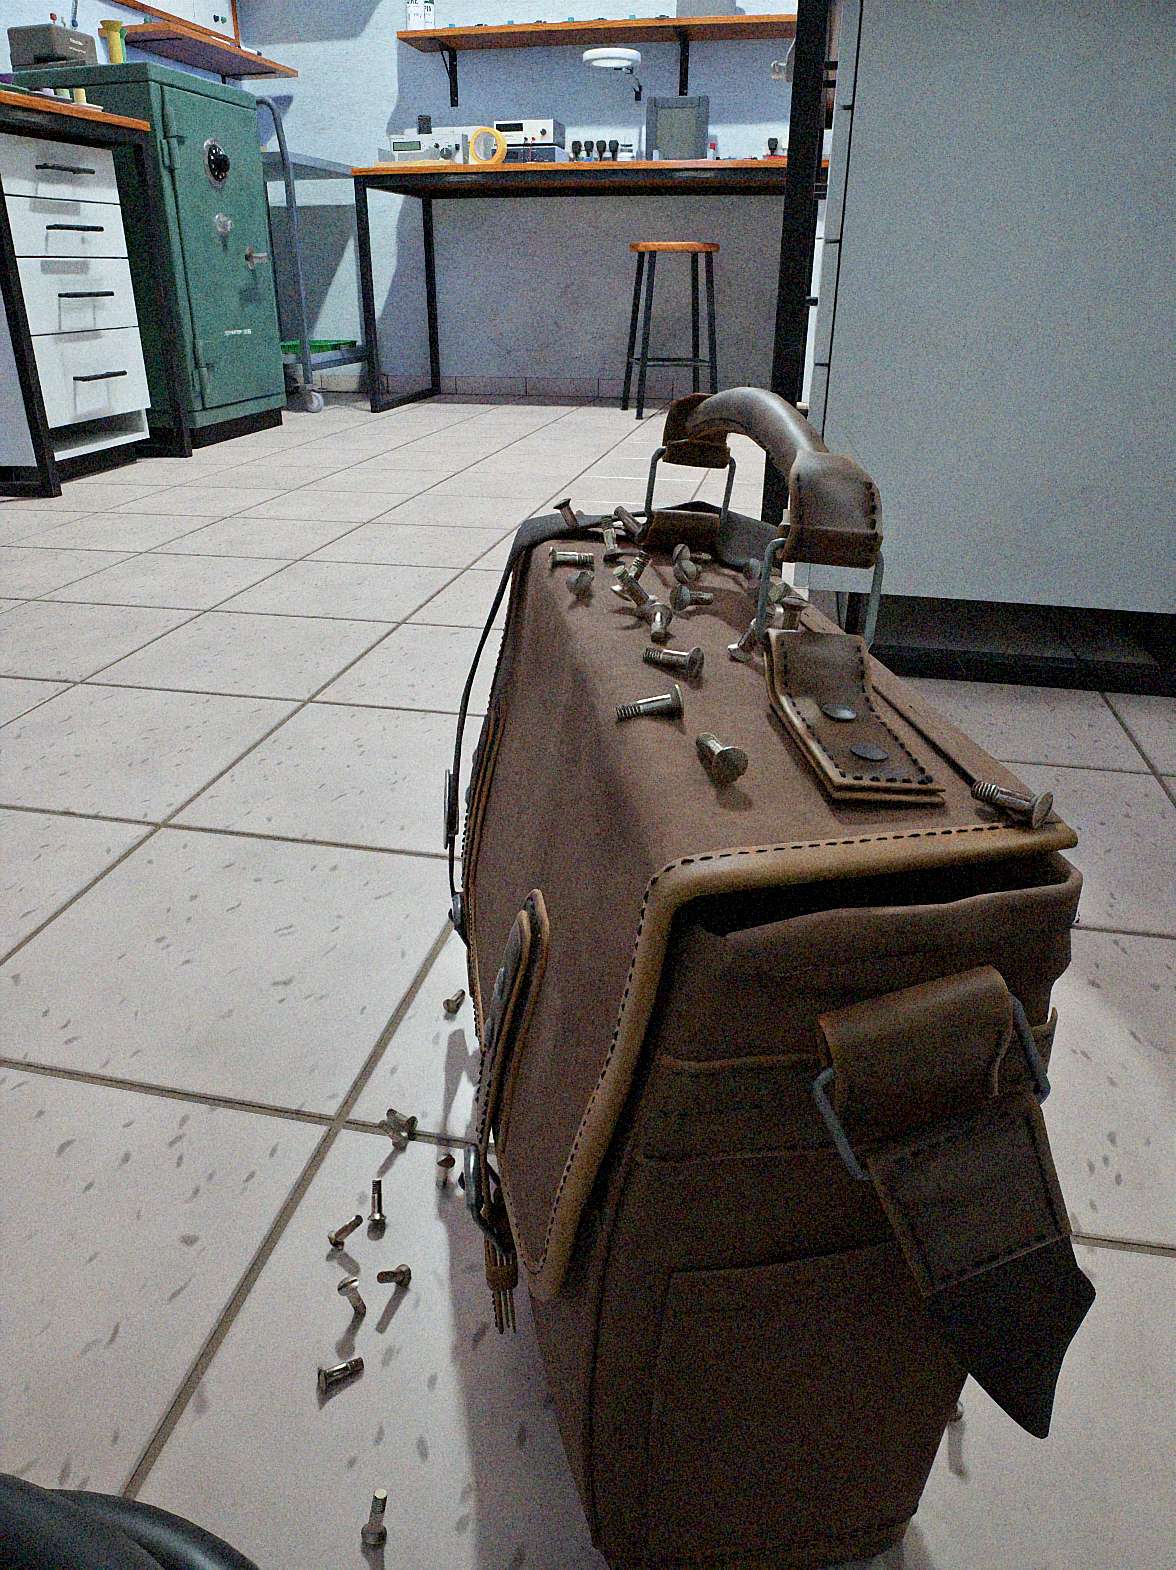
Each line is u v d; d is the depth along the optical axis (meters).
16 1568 0.308
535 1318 0.395
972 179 1.059
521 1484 0.405
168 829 0.893
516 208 3.867
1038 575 1.223
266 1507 0.395
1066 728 1.098
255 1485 0.403
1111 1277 0.489
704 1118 0.256
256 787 0.967
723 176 3.084
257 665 1.269
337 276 4.113
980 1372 0.290
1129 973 0.709
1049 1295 0.286
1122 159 1.022
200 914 0.774
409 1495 0.400
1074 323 1.098
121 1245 0.506
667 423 0.459
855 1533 0.360
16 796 0.949
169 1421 0.428
